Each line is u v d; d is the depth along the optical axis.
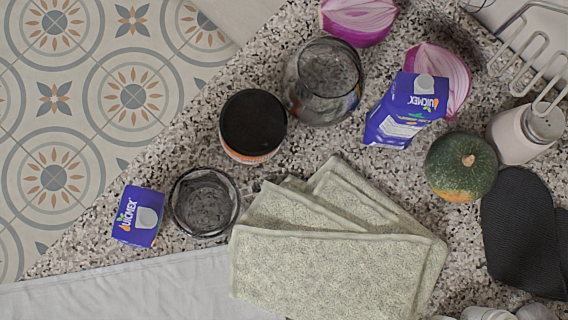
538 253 0.924
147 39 1.880
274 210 0.907
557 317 0.888
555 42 0.844
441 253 0.909
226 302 0.906
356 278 0.883
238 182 0.931
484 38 0.921
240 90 0.950
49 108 1.843
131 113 1.849
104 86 1.857
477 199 0.914
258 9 1.539
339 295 0.881
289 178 0.925
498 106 0.960
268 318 0.905
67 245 0.911
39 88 1.850
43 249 1.788
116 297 0.902
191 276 0.910
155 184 0.927
